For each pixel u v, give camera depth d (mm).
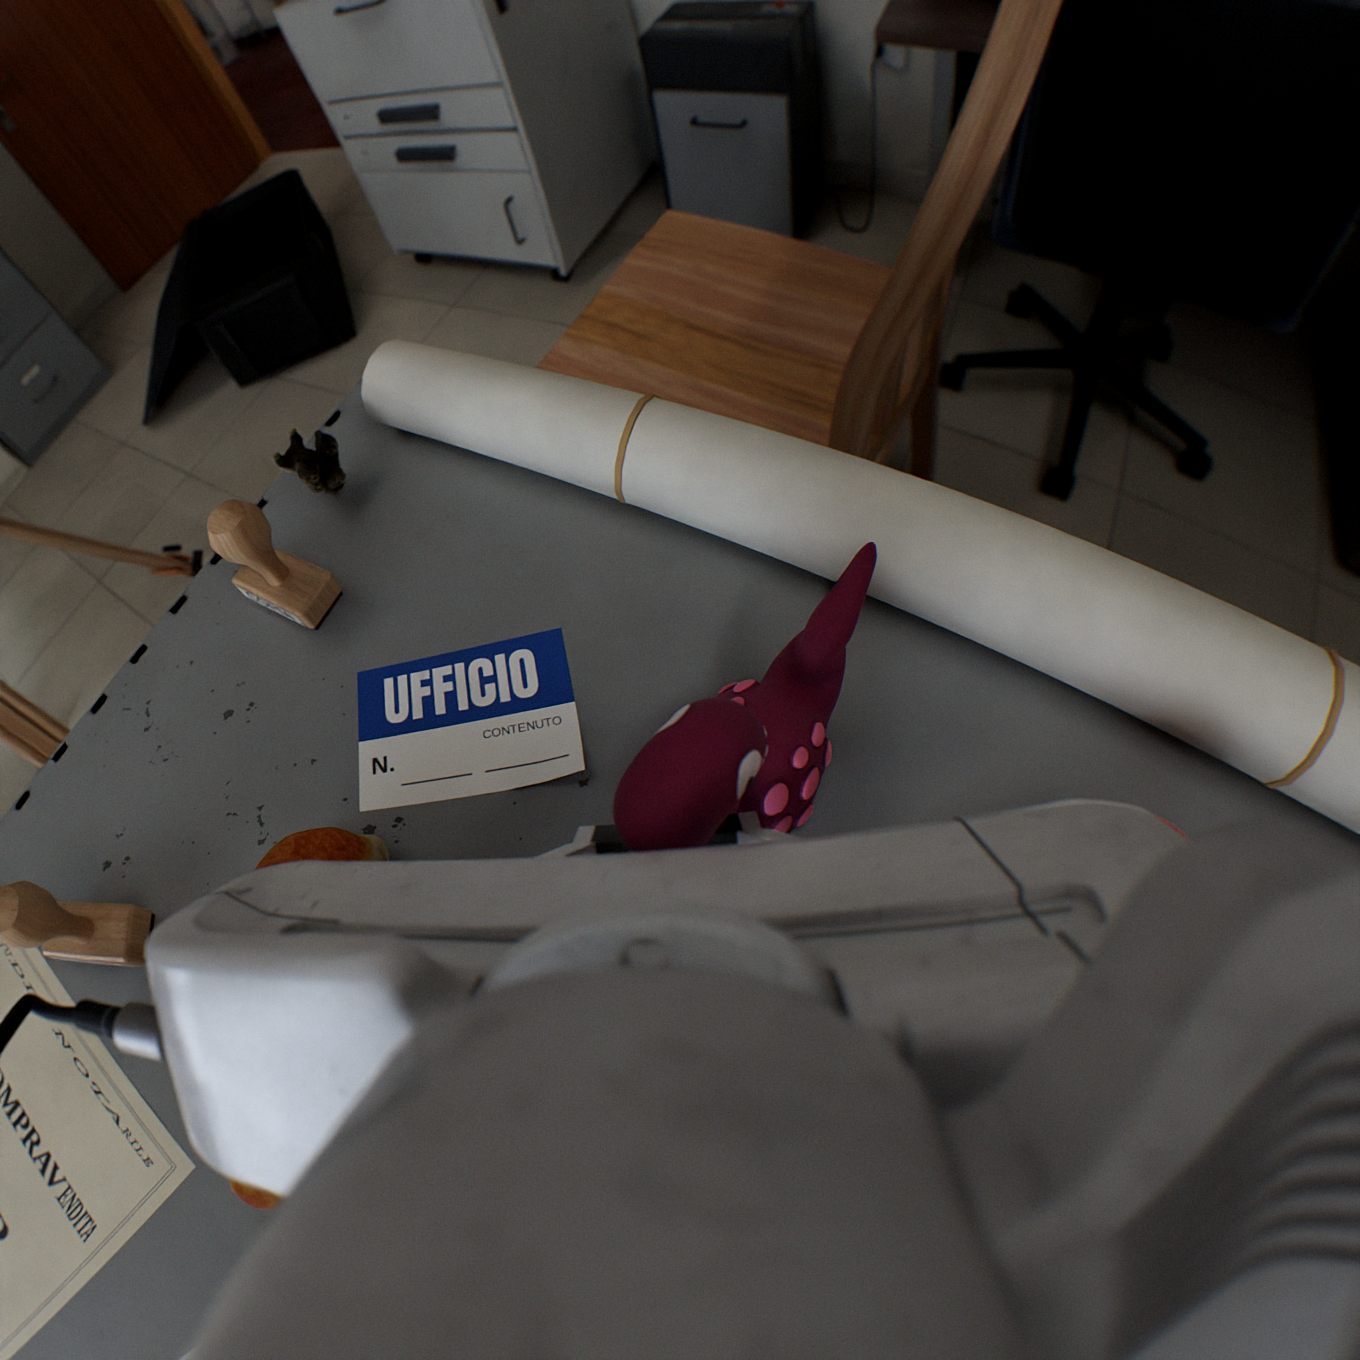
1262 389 647
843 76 1158
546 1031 57
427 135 1503
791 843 119
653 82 1284
